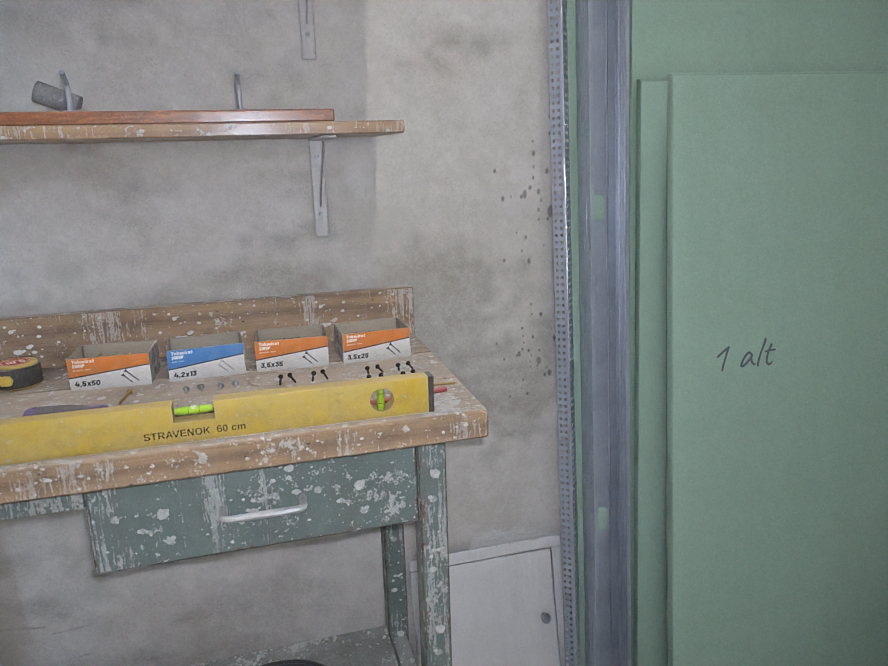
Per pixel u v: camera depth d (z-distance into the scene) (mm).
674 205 1164
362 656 1357
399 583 1390
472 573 1500
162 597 1362
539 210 1380
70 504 867
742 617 1325
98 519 875
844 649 1402
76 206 1165
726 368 1236
